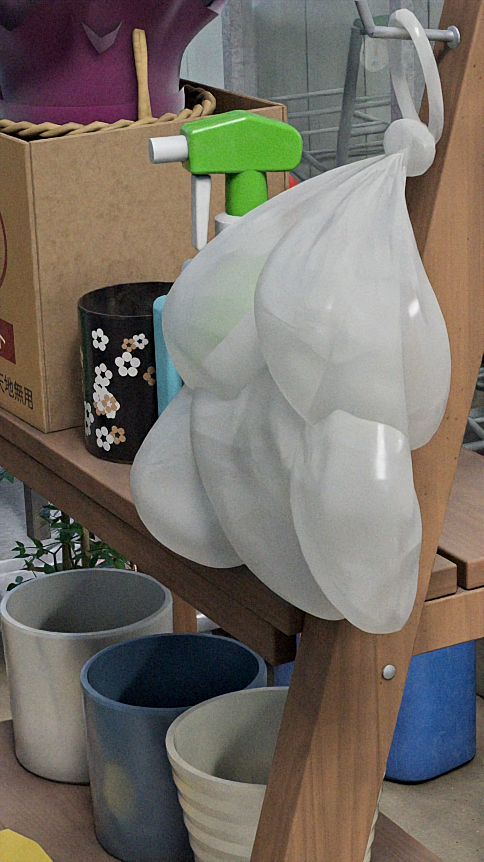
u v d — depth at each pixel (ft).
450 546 4.141
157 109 4.946
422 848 5.156
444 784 10.558
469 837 10.064
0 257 4.892
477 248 3.741
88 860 5.163
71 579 5.766
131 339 4.556
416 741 10.451
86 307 4.733
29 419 4.928
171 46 4.913
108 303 4.789
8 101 4.997
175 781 4.668
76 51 4.805
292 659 4.020
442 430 3.809
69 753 5.485
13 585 6.757
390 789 10.531
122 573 5.750
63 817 5.366
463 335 3.776
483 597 4.105
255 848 3.986
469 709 10.615
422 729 10.440
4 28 4.777
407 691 10.373
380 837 5.213
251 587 4.010
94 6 4.720
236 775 4.929
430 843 10.025
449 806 10.349
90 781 5.195
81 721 5.447
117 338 4.563
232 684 5.329
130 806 5.063
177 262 4.925
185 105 5.230
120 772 5.045
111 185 4.789
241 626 4.095
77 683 5.410
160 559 4.376
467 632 4.109
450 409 3.805
